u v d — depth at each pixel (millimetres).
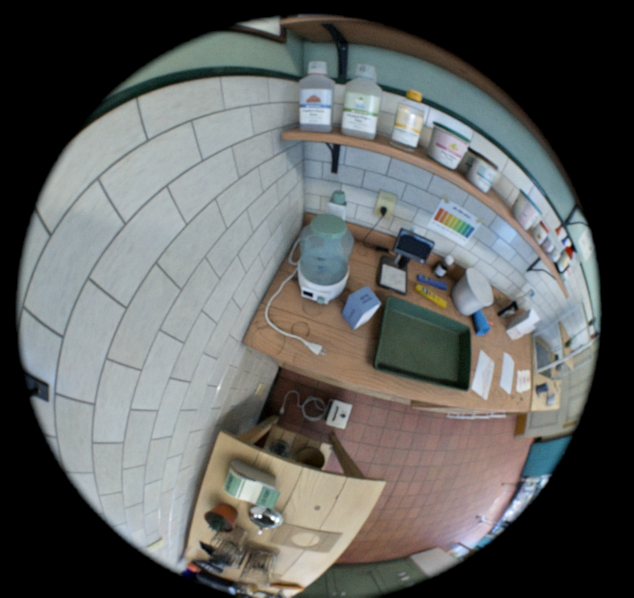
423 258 482
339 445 852
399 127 206
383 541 535
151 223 153
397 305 567
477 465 785
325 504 326
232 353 503
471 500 533
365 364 512
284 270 660
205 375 382
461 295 554
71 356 63
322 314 583
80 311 79
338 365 511
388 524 663
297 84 215
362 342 542
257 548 198
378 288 631
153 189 131
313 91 180
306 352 528
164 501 170
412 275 664
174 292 237
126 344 158
